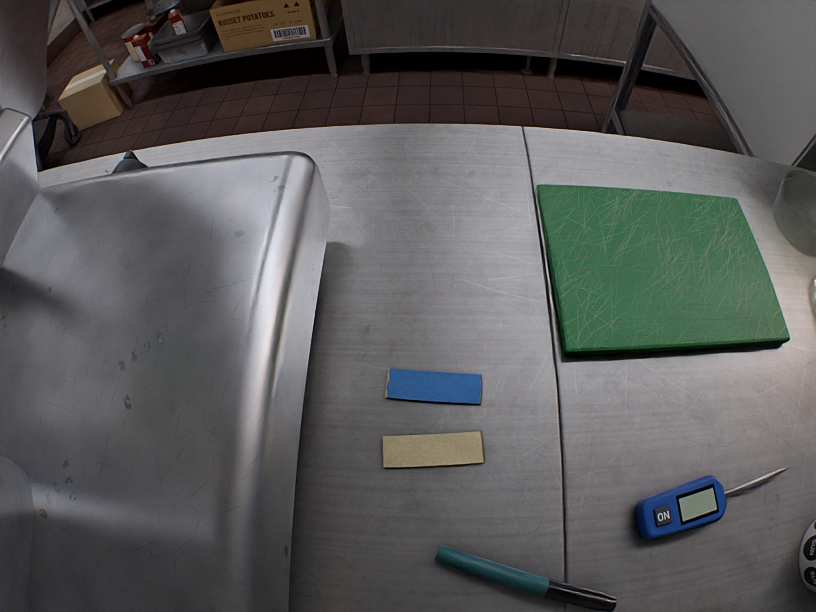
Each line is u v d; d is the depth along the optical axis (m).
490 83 1.907
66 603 0.159
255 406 0.221
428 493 0.297
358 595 0.264
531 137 0.453
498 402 0.325
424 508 0.292
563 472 0.301
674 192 0.404
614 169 0.432
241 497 0.198
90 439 0.205
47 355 0.229
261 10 1.578
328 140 0.457
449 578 0.269
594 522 0.282
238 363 0.226
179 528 0.185
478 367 0.338
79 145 1.900
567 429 0.314
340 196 0.419
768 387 0.319
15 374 0.223
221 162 0.298
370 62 2.015
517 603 0.258
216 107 1.913
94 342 0.233
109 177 0.304
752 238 0.378
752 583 0.245
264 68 2.051
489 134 0.455
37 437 0.203
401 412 0.324
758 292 0.349
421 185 0.422
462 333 0.351
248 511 0.197
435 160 0.437
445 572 0.271
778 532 0.261
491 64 1.987
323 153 0.448
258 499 0.205
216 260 0.256
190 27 1.798
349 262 0.384
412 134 0.457
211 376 0.222
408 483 0.300
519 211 0.405
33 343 0.233
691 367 0.331
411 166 0.434
